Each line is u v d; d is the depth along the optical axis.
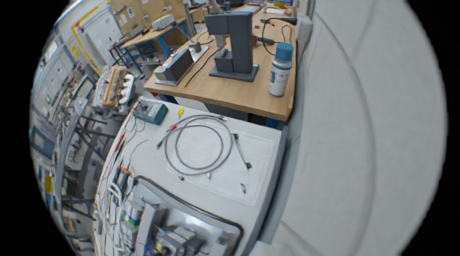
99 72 2.473
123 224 0.190
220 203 0.306
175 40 2.022
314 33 0.266
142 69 2.355
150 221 0.207
